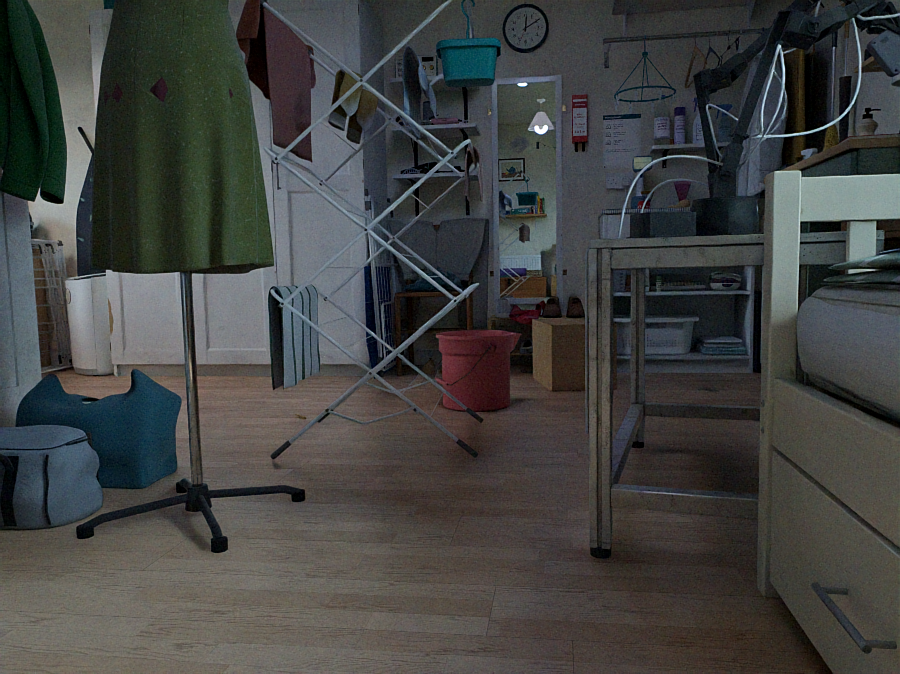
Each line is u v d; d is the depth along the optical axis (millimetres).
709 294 4093
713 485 1847
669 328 3848
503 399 2913
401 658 1047
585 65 4102
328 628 1140
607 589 1259
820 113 3703
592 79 4104
